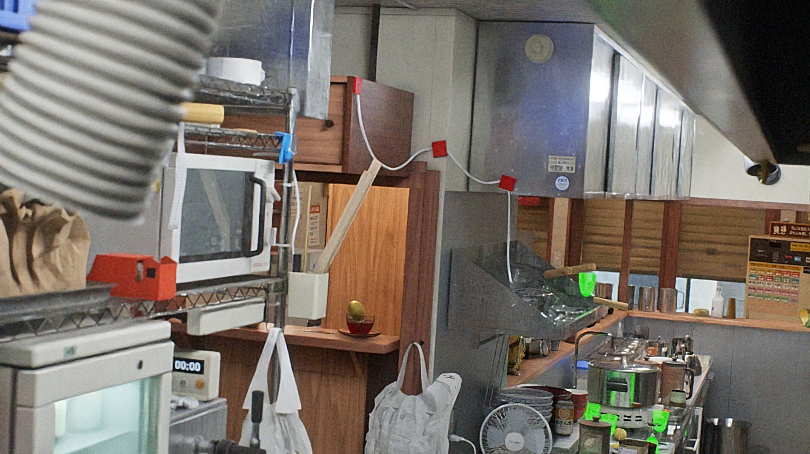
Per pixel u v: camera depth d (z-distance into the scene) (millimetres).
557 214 10299
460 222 3830
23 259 1981
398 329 4720
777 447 7567
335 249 2778
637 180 4997
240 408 3903
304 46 2798
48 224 1998
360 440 3777
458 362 3928
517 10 3574
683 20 596
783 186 7530
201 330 2423
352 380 3781
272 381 2780
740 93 993
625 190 4697
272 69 2824
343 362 3779
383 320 4738
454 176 3726
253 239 2665
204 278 2456
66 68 843
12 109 856
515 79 3814
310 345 3668
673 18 592
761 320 7751
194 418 2392
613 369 5142
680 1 538
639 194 5102
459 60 3688
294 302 2756
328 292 4808
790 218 9712
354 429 3782
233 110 2857
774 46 2891
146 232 2336
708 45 689
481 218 4083
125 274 2172
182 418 2348
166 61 866
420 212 3644
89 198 861
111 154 859
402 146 3568
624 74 4453
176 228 2254
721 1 681
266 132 3240
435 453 3559
